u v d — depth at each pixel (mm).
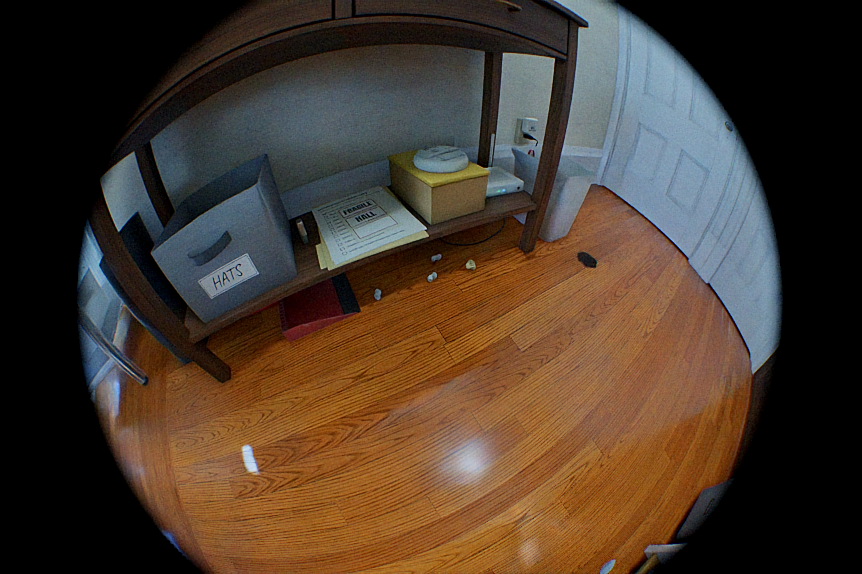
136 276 208
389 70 473
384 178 725
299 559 251
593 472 378
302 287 475
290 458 412
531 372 547
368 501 372
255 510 310
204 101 256
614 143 1010
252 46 115
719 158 366
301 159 563
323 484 386
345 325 630
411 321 638
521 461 421
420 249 808
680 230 855
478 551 299
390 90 526
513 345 593
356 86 475
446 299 681
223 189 424
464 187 536
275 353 572
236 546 217
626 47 427
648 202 1005
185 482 281
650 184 932
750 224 313
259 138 446
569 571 218
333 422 475
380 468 419
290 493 359
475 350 587
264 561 216
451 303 673
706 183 544
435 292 697
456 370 556
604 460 390
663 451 356
